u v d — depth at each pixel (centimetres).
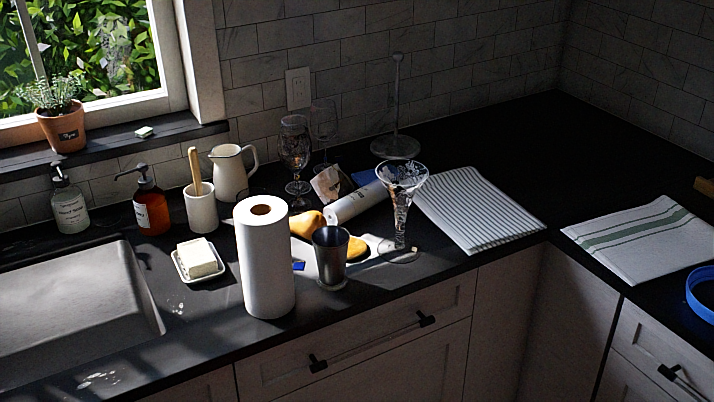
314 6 162.1
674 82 181.1
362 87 181.2
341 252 127.2
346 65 175.3
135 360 116.0
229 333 121.7
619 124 197.2
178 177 165.9
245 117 167.3
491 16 192.3
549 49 211.2
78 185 153.6
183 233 149.3
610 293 141.0
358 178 167.5
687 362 128.2
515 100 212.7
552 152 182.1
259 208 119.0
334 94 177.6
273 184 167.8
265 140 173.6
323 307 127.7
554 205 158.8
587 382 156.0
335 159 178.7
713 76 170.4
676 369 128.5
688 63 175.9
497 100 210.4
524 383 180.0
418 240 146.7
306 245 145.2
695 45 172.5
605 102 204.6
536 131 193.3
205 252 136.5
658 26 180.8
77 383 111.5
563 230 149.2
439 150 183.3
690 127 180.4
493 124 197.5
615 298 140.1
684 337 123.4
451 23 186.1
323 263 128.5
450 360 159.2
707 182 161.3
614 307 141.1
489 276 150.7
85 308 156.4
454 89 198.8
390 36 177.7
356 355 139.9
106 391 110.0
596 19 199.0
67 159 147.1
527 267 156.8
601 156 180.0
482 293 152.6
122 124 161.9
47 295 149.9
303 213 146.0
